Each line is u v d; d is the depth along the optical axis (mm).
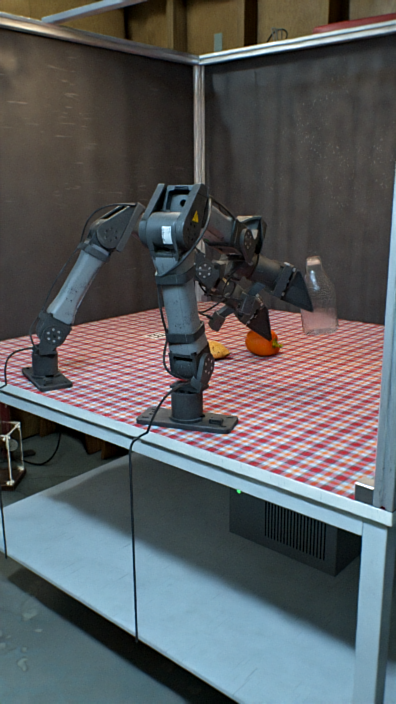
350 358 1678
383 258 2031
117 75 2077
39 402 1417
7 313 1912
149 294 2356
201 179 2410
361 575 955
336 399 1360
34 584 1987
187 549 1752
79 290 1474
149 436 1196
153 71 2192
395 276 820
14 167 1850
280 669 1317
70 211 2026
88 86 2000
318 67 2047
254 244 1331
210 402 1348
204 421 1211
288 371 1567
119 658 1675
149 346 1824
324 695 1249
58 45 1899
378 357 1685
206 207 1137
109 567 1673
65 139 1969
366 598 958
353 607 1507
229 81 2277
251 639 1404
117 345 1838
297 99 2113
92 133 2040
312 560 1658
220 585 1593
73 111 1977
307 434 1171
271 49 2103
